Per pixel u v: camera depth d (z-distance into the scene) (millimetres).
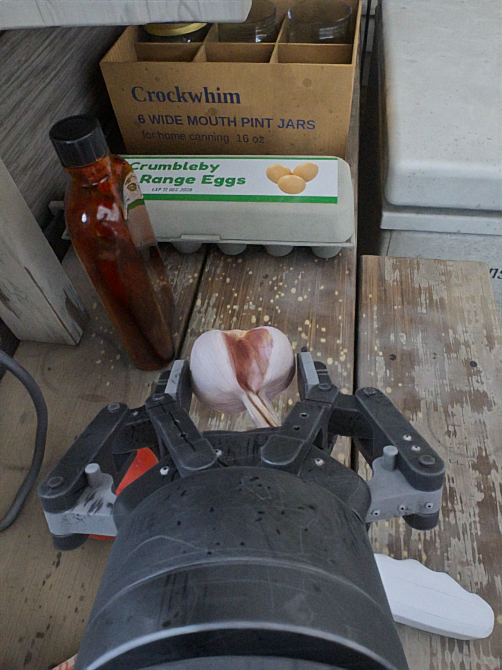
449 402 388
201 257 506
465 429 373
